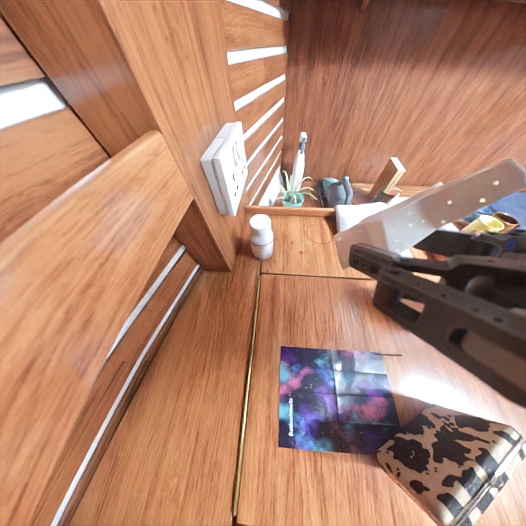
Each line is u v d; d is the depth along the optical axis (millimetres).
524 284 56
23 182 94
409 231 104
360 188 856
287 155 799
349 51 494
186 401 214
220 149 182
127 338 196
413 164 786
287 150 778
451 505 107
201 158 171
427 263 78
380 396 213
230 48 244
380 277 78
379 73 531
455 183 93
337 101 607
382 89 565
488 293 66
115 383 190
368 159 785
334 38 474
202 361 241
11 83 79
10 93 82
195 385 224
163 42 107
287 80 566
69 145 109
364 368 232
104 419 182
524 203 704
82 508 158
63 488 145
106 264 81
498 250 100
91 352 75
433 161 764
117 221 86
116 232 86
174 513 159
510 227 539
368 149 746
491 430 138
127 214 92
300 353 245
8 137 84
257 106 393
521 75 488
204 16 156
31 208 100
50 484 133
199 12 146
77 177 118
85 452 163
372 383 222
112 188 82
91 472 172
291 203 665
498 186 81
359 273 325
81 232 69
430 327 60
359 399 212
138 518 156
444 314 54
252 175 478
